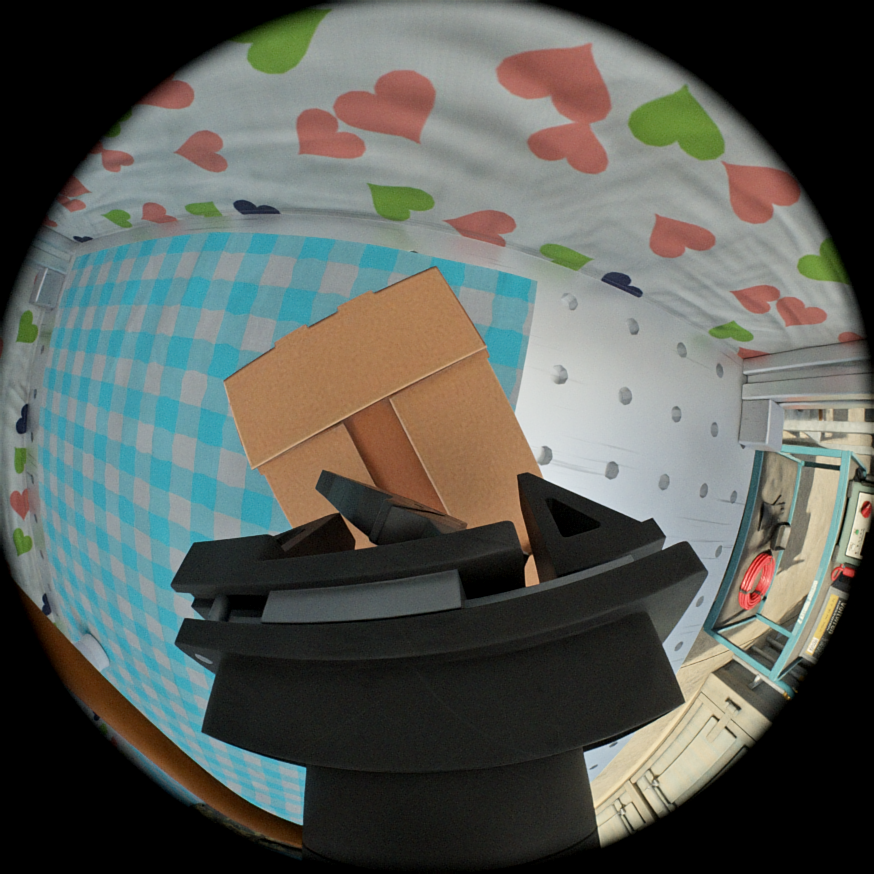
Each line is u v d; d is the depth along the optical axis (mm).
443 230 187
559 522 99
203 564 66
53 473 172
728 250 104
